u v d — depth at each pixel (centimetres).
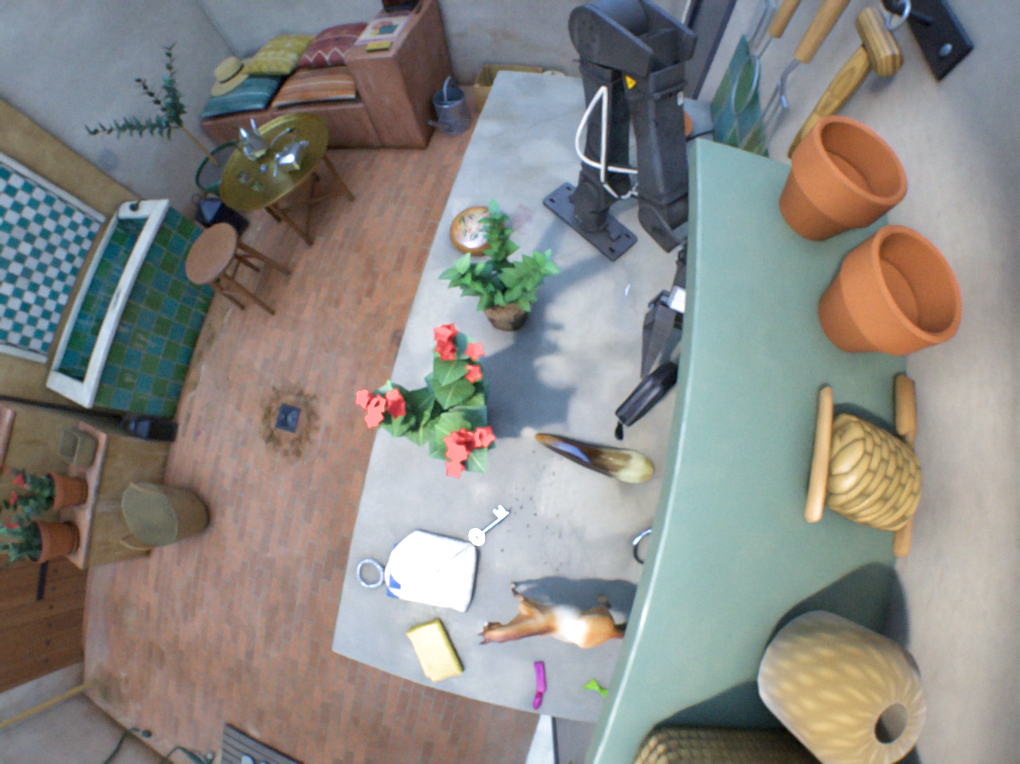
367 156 186.0
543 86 77.4
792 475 20.6
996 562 12.0
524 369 63.6
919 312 17.7
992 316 14.4
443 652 53.9
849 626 14.6
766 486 20.7
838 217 19.2
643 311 63.9
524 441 61.3
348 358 161.7
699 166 25.7
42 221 103.7
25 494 96.2
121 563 151.5
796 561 19.5
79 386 116.3
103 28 99.9
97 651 141.7
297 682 134.0
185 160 170.9
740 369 22.3
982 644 11.3
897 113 21.5
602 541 57.0
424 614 56.8
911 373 20.6
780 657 16.0
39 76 85.9
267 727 129.6
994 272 14.3
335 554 145.1
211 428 161.6
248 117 165.2
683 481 21.3
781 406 21.6
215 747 127.8
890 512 15.8
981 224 15.0
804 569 19.3
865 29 19.8
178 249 146.6
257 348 167.5
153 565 150.0
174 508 129.2
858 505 16.4
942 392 17.7
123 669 138.8
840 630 14.5
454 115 170.7
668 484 22.1
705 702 18.2
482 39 159.0
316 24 154.7
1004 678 9.7
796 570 19.4
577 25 31.7
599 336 63.7
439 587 56.5
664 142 37.4
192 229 151.3
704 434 21.8
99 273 135.4
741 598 19.5
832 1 23.7
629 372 62.0
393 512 60.7
